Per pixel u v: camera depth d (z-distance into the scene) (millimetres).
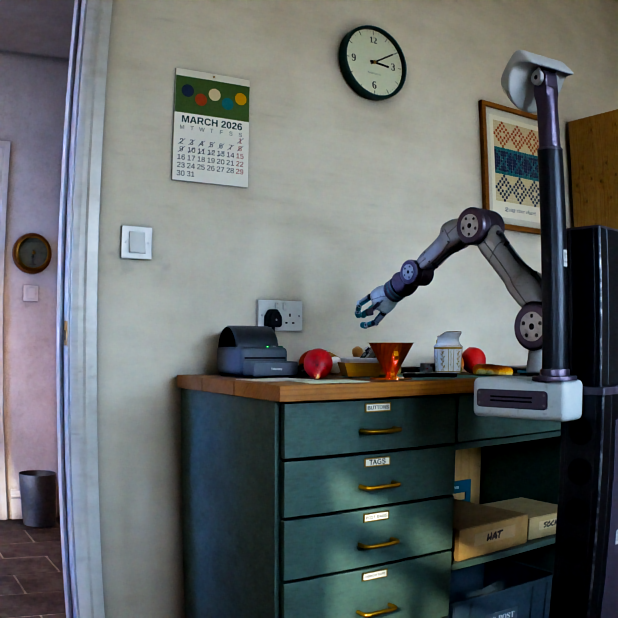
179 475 2041
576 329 1459
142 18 2015
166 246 2043
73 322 1895
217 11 2136
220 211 2128
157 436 2013
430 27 2561
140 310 2000
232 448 1755
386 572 1705
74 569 1874
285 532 1572
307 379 1775
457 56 2621
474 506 2142
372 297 2012
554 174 1425
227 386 1759
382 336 2404
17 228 4032
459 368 1906
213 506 1840
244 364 1899
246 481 1693
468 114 2634
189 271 2075
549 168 1428
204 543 1885
